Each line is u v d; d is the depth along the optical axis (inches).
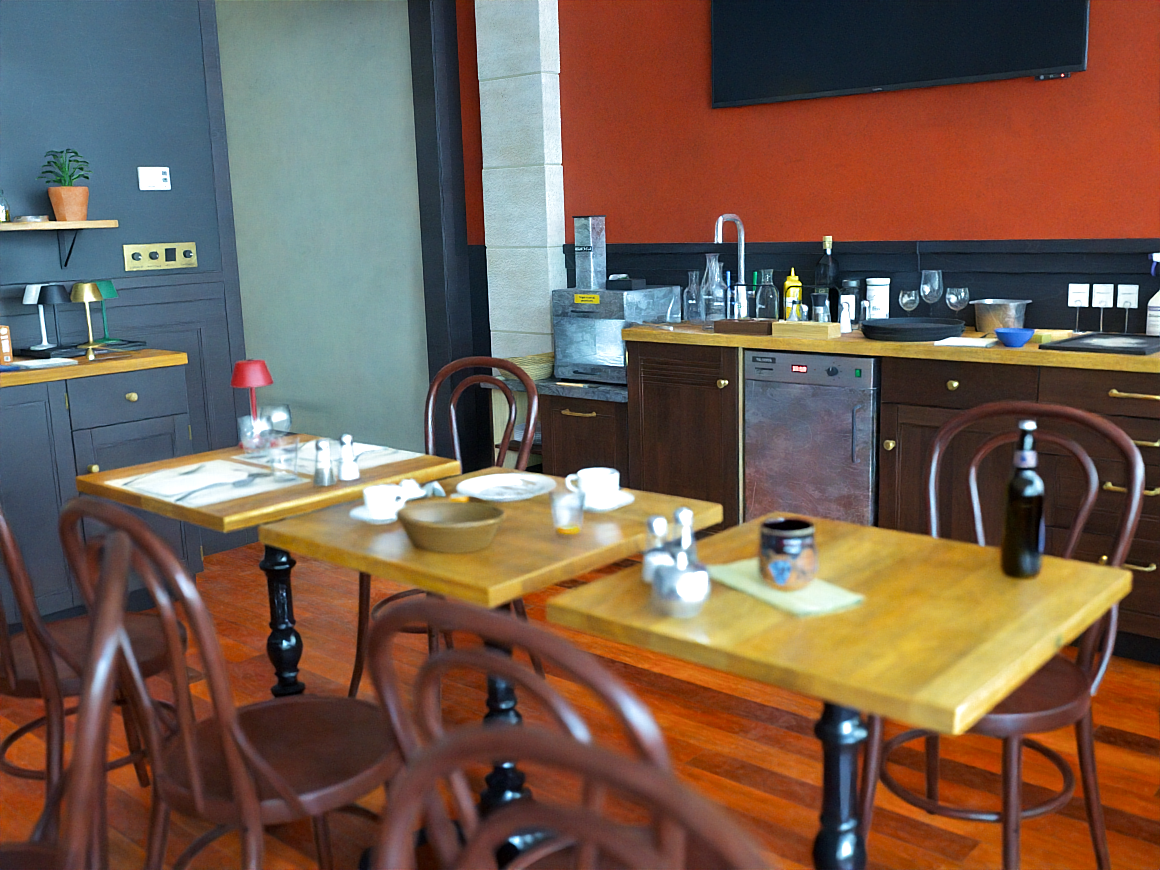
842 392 149.25
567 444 183.40
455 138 217.42
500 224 209.19
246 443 118.90
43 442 145.46
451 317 220.93
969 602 65.97
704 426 164.92
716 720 120.32
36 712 127.68
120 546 57.27
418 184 219.37
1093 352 128.06
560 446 184.50
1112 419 127.39
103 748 55.15
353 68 236.26
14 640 98.96
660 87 186.79
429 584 75.71
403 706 53.99
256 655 142.54
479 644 143.87
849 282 165.44
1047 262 150.42
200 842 80.30
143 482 104.92
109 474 108.92
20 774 91.61
